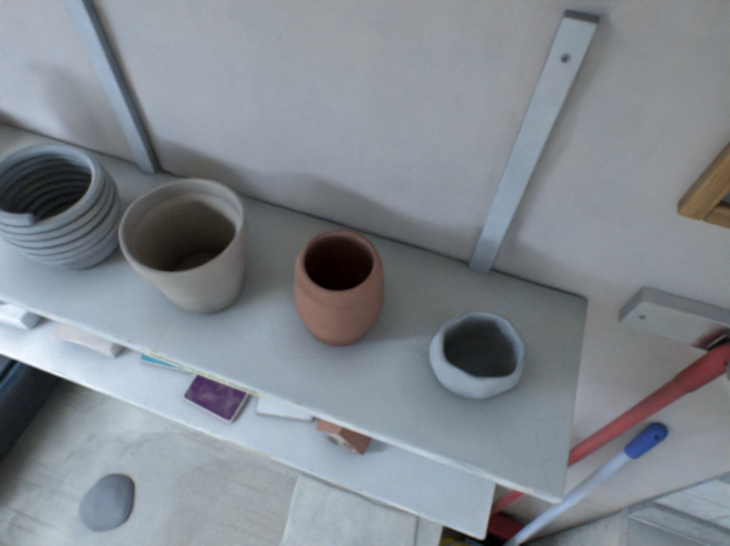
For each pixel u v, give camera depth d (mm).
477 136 498
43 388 1258
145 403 866
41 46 609
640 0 359
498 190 526
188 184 564
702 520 1062
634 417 736
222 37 508
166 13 508
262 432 845
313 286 484
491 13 400
